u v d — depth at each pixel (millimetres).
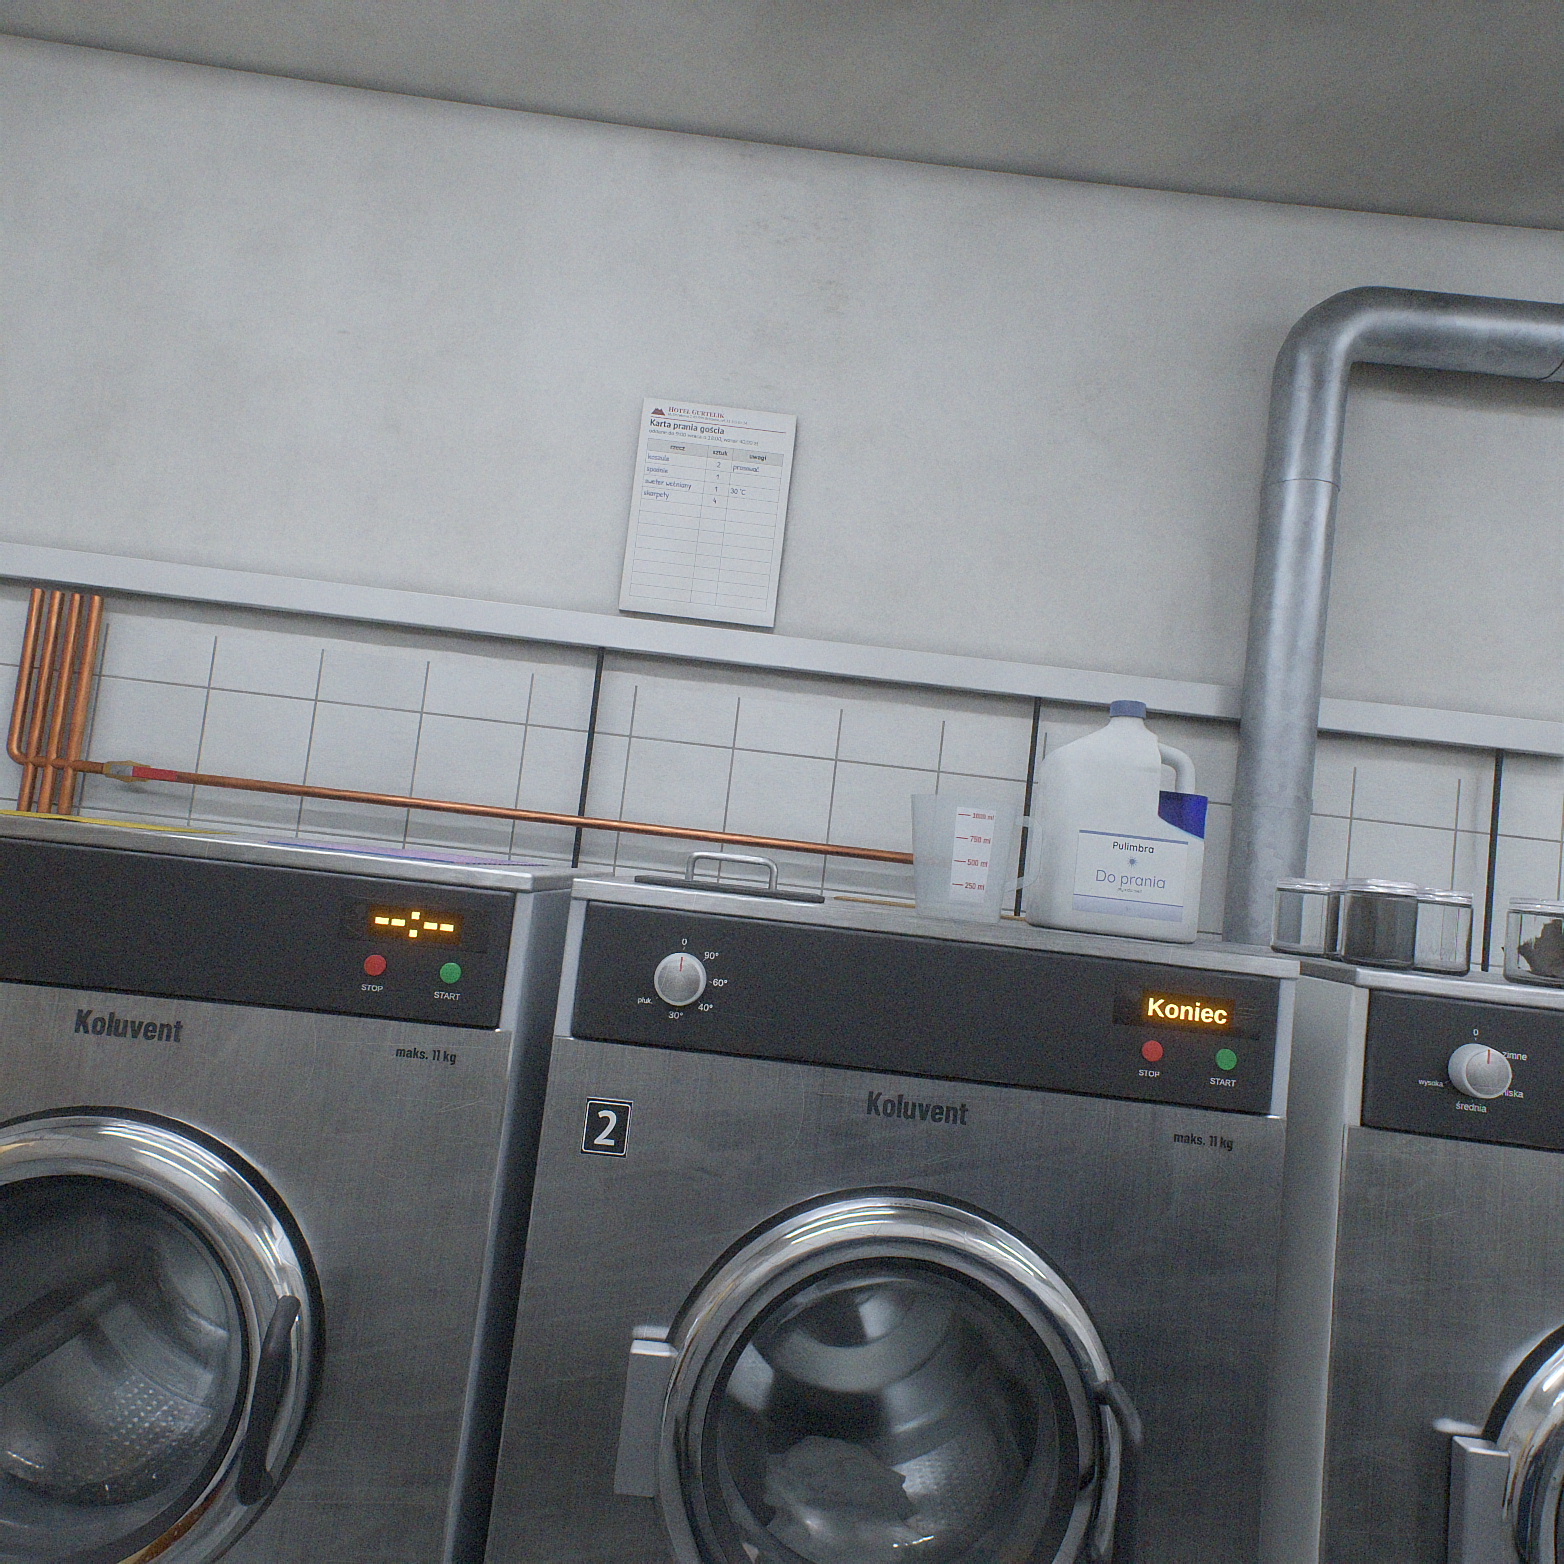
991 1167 1236
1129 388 2275
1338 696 2243
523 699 2204
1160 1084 1242
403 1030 1230
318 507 2219
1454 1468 1215
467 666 2205
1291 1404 1302
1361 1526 1221
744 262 2273
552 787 2194
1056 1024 1244
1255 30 1882
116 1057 1221
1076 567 2248
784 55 2045
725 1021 1235
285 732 2188
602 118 2273
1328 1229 1260
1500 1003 1263
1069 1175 1237
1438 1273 1240
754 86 2132
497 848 2183
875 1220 1186
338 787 2184
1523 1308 1240
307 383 2235
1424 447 2281
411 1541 1196
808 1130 1234
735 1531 1182
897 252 2282
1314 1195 1296
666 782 2200
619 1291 1218
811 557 2236
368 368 2240
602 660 2175
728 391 2254
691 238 2273
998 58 1996
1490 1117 1249
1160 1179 1239
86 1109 1223
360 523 2219
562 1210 1222
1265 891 2049
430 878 1240
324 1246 1213
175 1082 1221
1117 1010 1246
